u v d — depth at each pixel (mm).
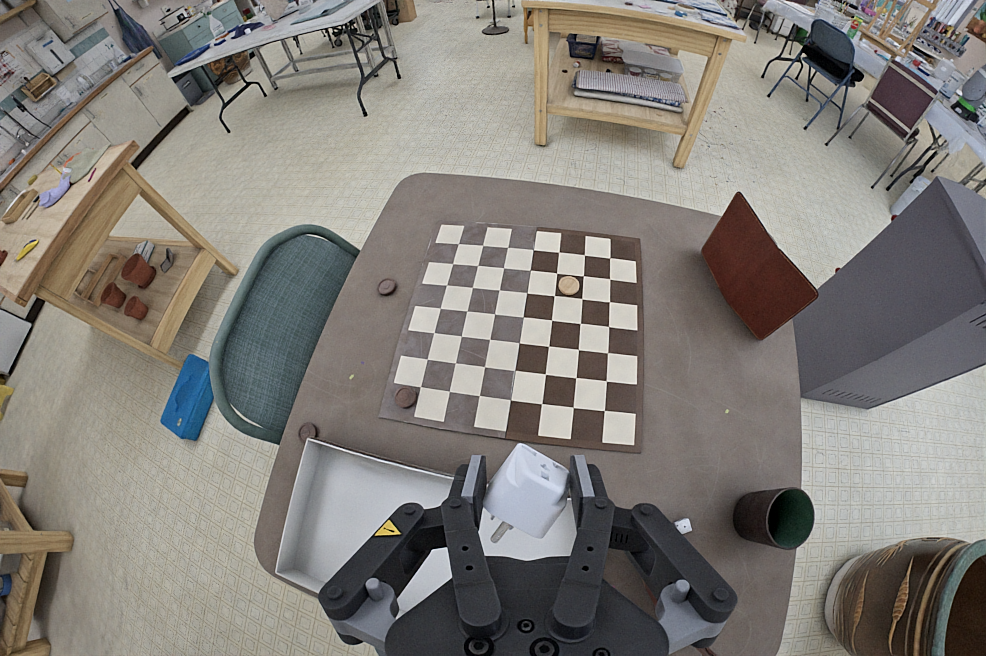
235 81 2817
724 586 86
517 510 152
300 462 398
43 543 724
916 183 1311
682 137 1518
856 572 713
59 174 819
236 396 475
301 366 593
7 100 1046
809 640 735
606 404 460
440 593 93
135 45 1922
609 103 1520
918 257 606
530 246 575
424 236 599
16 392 1252
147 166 2258
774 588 333
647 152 1735
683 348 491
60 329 1472
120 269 1300
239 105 2469
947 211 499
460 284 549
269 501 413
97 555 869
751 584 341
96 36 1515
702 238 577
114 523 950
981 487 822
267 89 2535
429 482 423
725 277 507
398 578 111
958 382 1064
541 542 387
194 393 1135
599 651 71
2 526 686
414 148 1819
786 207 1559
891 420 1043
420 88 2156
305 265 608
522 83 2108
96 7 1290
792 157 1760
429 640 76
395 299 546
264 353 534
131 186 838
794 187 1632
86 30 1402
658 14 965
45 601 707
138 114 2052
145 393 1240
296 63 2764
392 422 463
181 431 1065
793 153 1780
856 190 1649
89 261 739
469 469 164
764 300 443
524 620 83
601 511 130
